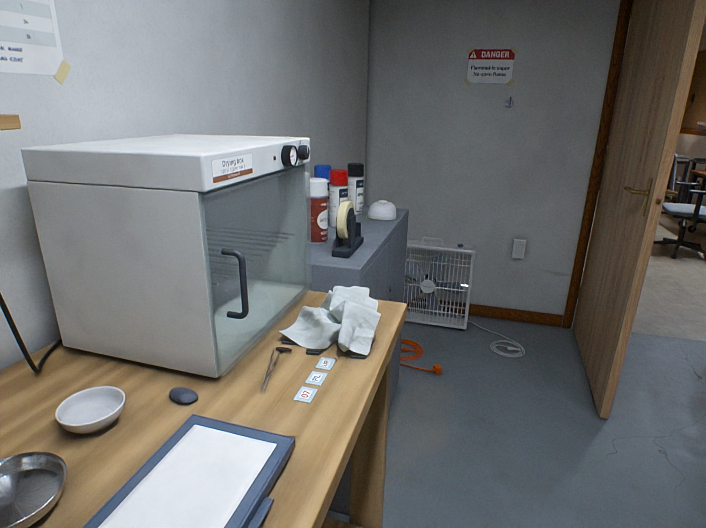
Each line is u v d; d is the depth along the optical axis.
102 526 0.417
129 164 0.601
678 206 4.264
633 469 1.689
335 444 0.565
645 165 1.760
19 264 0.731
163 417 0.609
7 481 0.481
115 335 0.715
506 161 2.617
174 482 0.470
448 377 2.282
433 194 2.803
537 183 2.605
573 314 2.784
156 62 0.985
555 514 1.498
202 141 0.778
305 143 0.886
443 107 2.623
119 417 0.606
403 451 1.782
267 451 0.517
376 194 2.911
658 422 1.951
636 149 1.903
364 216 1.766
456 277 2.671
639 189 1.803
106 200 0.632
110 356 0.755
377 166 2.850
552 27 2.336
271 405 0.638
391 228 1.594
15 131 0.700
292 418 0.612
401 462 1.725
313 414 0.621
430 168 2.758
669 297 3.299
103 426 0.565
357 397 0.659
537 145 2.540
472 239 2.821
